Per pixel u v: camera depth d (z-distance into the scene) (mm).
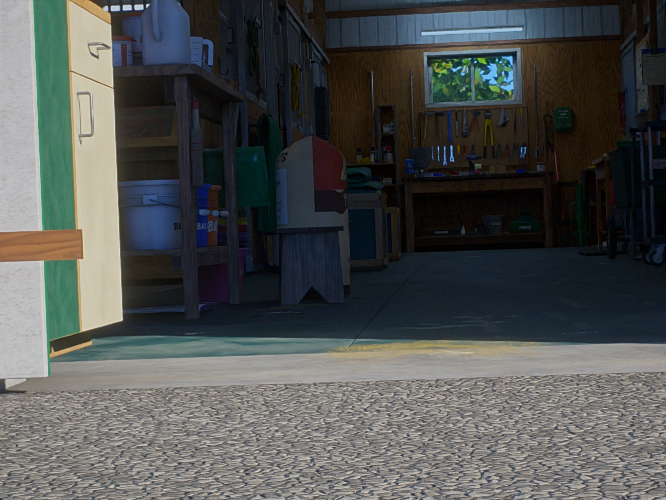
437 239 19860
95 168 4180
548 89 20285
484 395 2710
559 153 20287
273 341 4301
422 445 2111
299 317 5489
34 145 3029
